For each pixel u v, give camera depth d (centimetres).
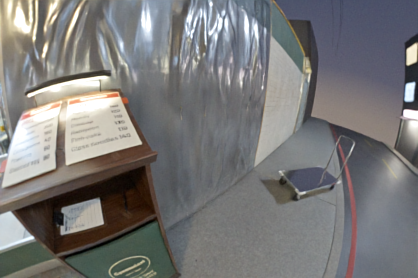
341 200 135.9
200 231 110.5
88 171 21.1
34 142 15.8
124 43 46.5
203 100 95.1
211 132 111.3
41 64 18.2
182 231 108.6
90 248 46.8
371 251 48.8
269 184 179.6
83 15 23.4
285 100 256.5
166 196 97.3
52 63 23.2
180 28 62.1
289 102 287.2
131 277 39.8
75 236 23.6
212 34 78.7
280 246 93.7
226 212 133.6
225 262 83.5
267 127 213.2
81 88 39.4
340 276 47.4
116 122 35.1
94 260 25.6
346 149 361.4
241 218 126.4
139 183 46.8
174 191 100.7
